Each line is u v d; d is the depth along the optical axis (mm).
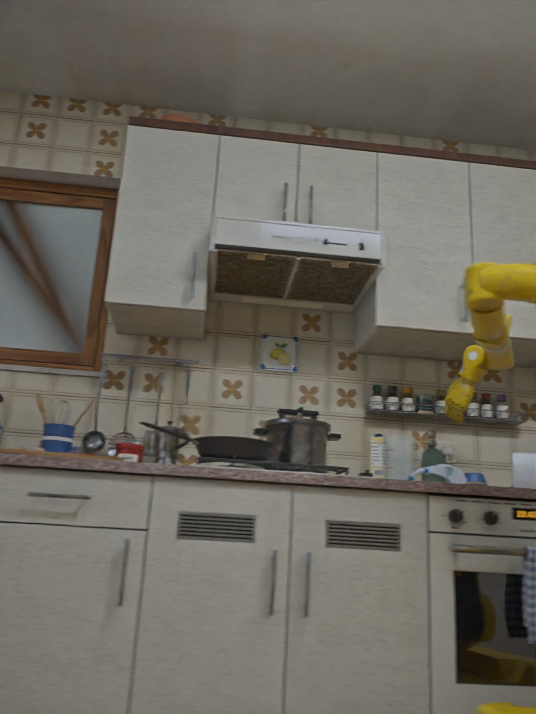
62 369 2509
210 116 2901
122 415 2497
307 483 1898
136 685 1726
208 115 2901
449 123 2878
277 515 1885
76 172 2757
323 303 2618
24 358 2612
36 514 1817
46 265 2746
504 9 2274
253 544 1856
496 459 2603
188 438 1990
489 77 2594
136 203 2362
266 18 2368
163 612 1782
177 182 2402
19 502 1821
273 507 1890
